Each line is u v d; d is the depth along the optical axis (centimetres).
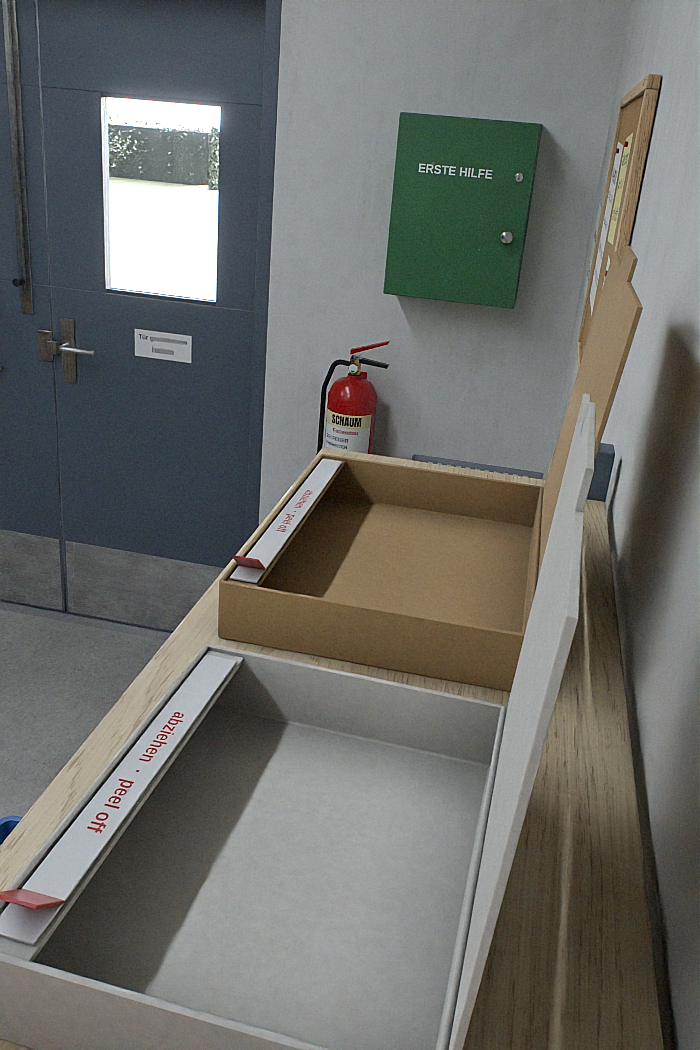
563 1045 34.9
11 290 308.2
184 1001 35.0
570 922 40.4
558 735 53.2
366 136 252.6
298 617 58.1
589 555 77.1
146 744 43.0
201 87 270.9
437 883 41.5
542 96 239.8
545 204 249.4
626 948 39.4
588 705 56.3
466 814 45.9
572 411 70.1
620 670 60.4
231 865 41.5
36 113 284.2
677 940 39.1
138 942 37.3
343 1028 34.5
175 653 57.9
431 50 241.3
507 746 37.0
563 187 246.9
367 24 242.2
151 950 37.0
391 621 56.8
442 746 49.8
